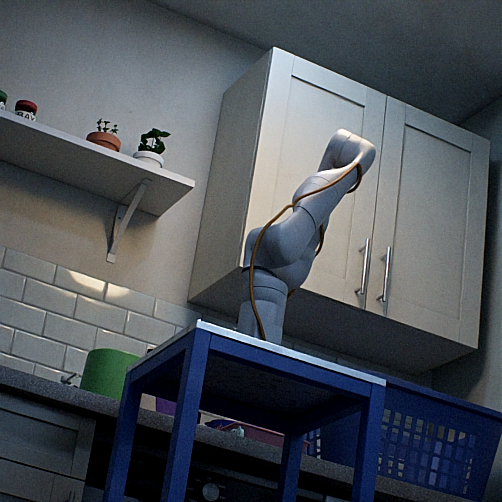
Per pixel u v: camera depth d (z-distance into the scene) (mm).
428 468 3089
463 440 3435
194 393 2194
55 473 2594
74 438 2640
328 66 4029
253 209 3358
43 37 3613
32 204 3418
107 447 2689
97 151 3291
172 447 2155
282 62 3578
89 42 3684
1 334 3239
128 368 2525
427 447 3499
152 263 3538
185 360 2234
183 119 3754
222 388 2530
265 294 2492
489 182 3942
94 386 2918
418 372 3807
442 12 3677
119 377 2929
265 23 3861
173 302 3529
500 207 3837
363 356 3746
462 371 3735
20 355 3245
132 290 3470
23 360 3245
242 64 3932
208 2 3801
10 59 3535
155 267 3539
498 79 3951
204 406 2556
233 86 3789
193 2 3811
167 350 2346
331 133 3587
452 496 3002
